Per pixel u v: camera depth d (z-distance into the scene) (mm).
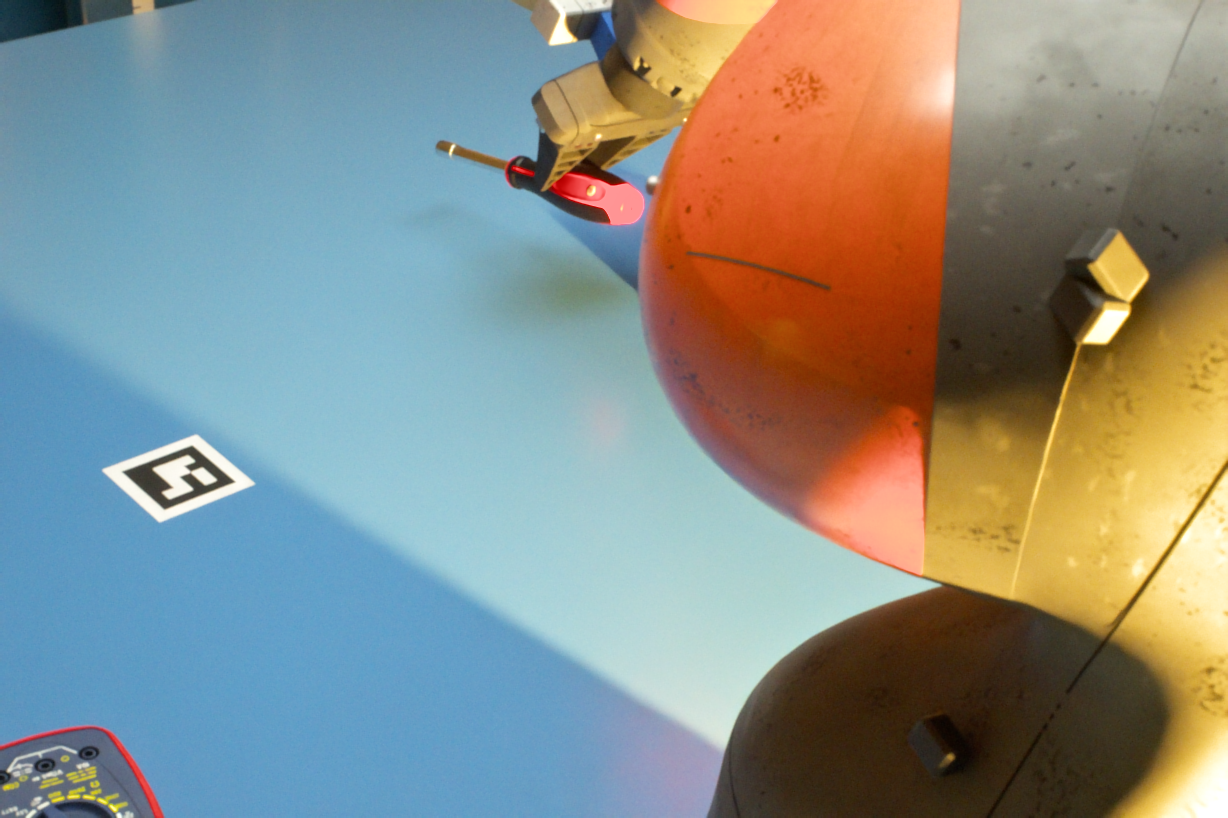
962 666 554
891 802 544
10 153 1353
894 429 447
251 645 925
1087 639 480
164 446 1063
